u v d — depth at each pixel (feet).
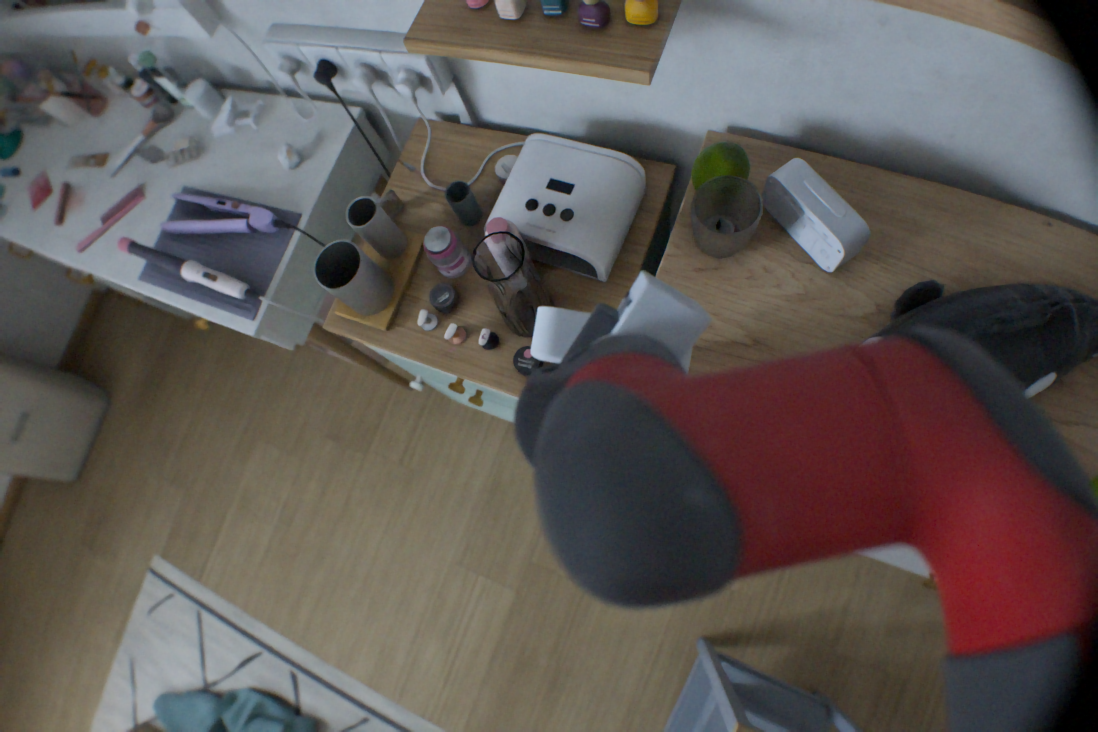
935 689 3.979
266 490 5.902
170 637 5.777
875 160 2.363
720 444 0.677
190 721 5.317
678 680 4.509
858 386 0.657
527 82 2.836
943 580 0.655
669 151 2.935
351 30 2.891
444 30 2.154
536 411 1.094
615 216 2.663
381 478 5.599
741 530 0.668
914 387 0.635
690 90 2.449
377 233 2.895
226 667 5.531
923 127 2.067
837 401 0.656
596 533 0.682
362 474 5.662
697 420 0.700
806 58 2.020
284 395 6.118
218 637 5.632
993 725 0.513
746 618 4.490
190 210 3.710
